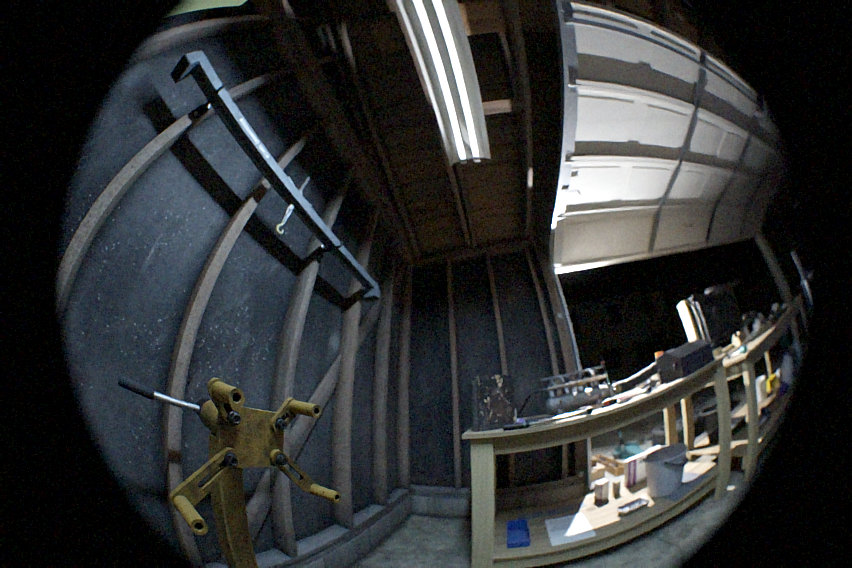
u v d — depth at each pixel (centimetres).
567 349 158.6
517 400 157.2
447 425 160.7
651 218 149.3
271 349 70.1
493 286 205.8
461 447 148.1
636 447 127.4
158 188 27.5
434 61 70.6
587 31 46.9
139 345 21.1
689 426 66.0
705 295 92.0
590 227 167.3
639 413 60.7
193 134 35.1
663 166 105.2
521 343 180.8
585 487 95.1
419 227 235.9
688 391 53.1
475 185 202.2
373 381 140.0
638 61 49.1
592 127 97.6
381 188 178.2
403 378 176.5
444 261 240.6
